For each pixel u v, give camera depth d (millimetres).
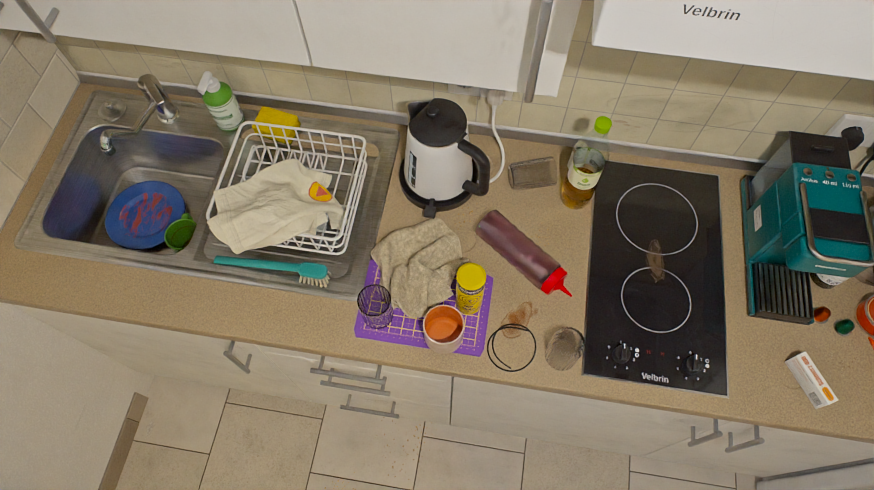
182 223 1466
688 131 1350
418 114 1226
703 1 506
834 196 1120
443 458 2004
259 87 1462
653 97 1272
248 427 2050
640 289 1287
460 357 1229
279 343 1244
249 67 1400
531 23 727
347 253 1336
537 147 1452
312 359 1406
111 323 1415
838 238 1075
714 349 1229
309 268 1275
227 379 1844
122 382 1936
